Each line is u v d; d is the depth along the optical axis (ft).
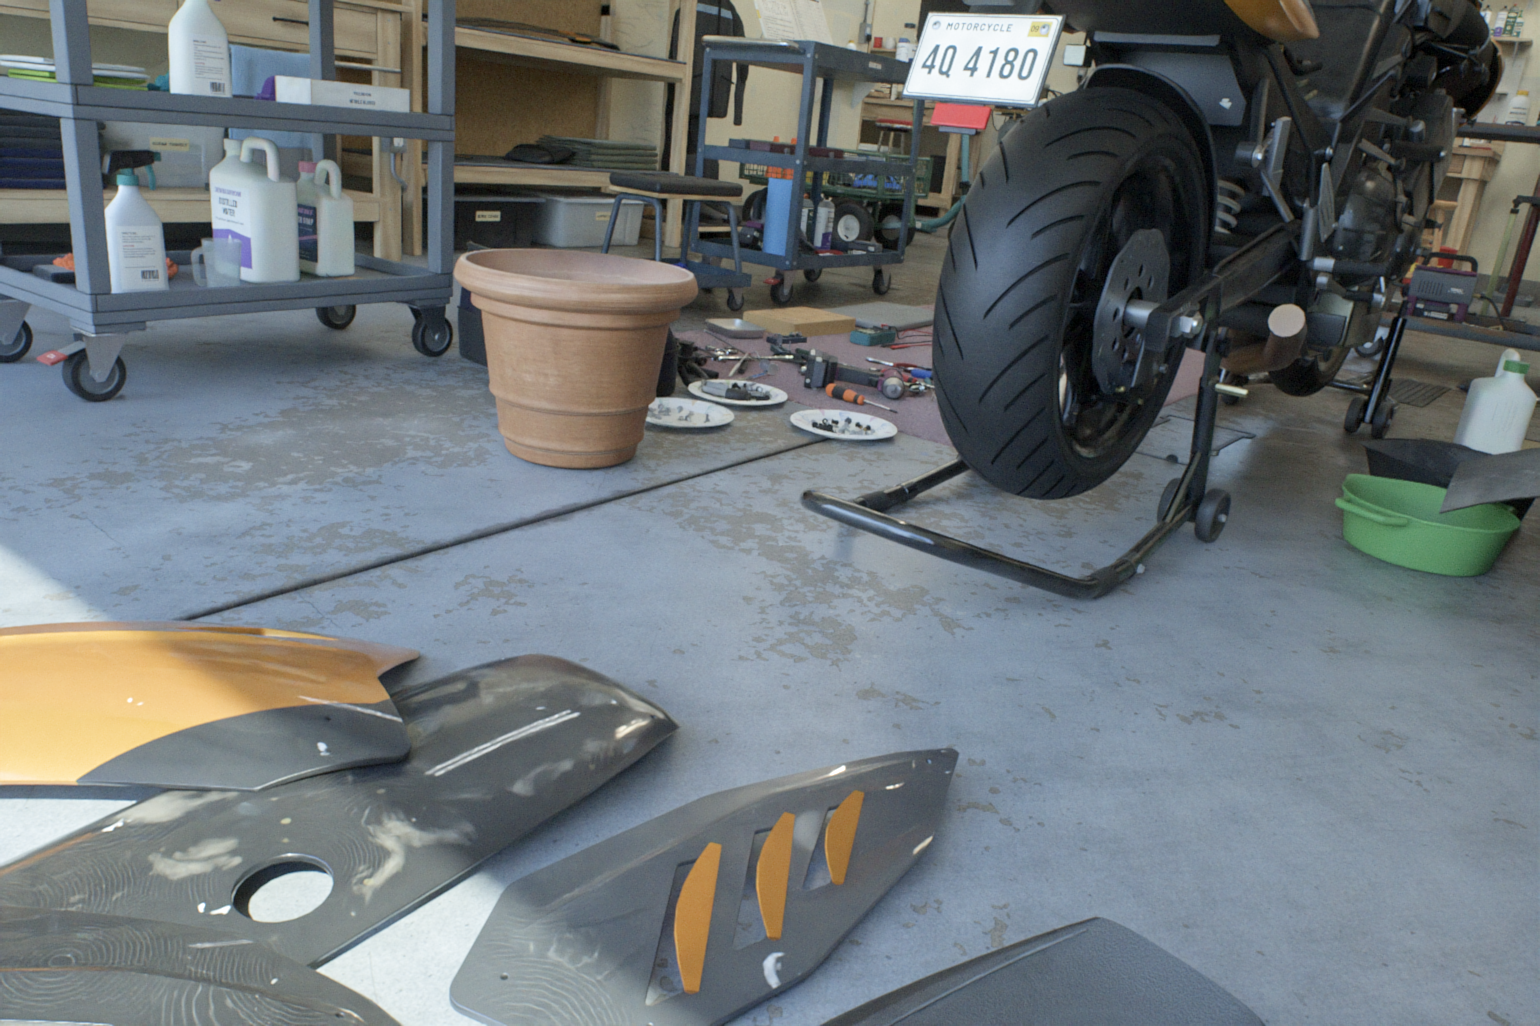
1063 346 5.428
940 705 3.914
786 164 11.941
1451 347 15.181
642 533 5.234
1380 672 4.562
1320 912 3.004
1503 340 12.345
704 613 4.450
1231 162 5.945
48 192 9.772
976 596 4.908
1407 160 7.012
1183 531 6.101
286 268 7.527
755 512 5.683
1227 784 3.596
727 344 9.582
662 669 3.962
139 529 4.676
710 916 2.623
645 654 4.059
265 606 4.115
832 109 22.529
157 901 2.437
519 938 2.496
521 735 3.157
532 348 5.676
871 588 4.874
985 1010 2.227
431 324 8.157
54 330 7.924
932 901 2.890
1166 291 5.629
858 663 4.164
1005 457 5.145
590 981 2.417
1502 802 3.656
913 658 4.252
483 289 5.533
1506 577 5.907
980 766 3.552
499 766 3.011
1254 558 5.785
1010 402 4.908
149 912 2.405
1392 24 6.466
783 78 20.996
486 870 2.829
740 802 3.017
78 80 5.724
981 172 5.029
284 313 9.311
